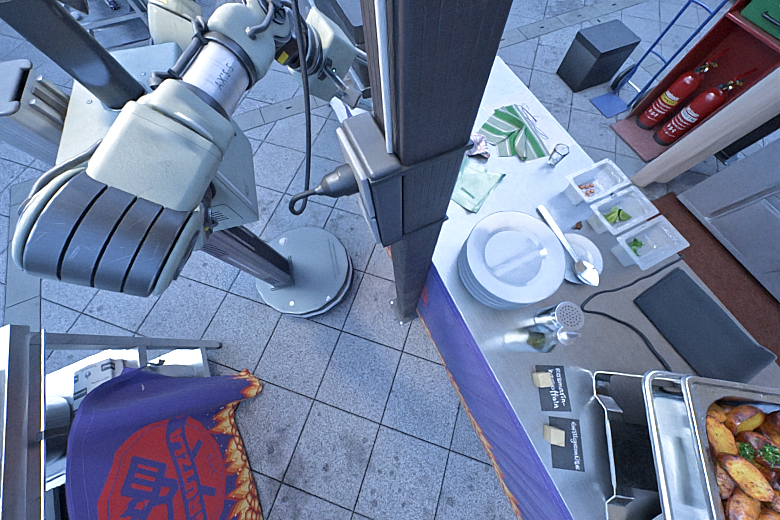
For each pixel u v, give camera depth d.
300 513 1.211
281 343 1.473
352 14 0.799
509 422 0.646
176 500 0.864
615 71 2.170
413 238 0.472
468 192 0.783
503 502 1.235
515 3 2.658
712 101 1.656
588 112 2.141
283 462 1.278
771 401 0.404
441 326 0.951
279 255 1.248
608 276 0.710
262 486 1.244
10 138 0.413
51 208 0.163
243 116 2.070
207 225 0.443
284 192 1.828
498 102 0.936
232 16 0.259
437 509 1.225
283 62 0.365
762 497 0.350
